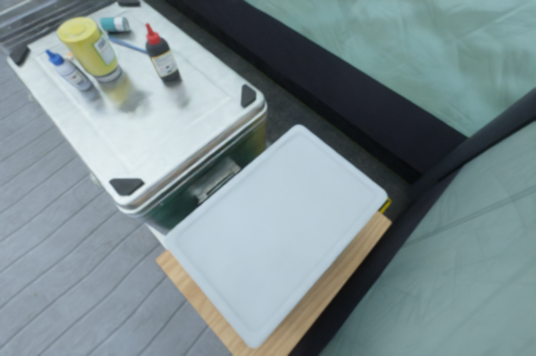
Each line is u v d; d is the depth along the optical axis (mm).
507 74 662
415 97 938
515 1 531
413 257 588
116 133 561
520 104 616
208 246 388
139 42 685
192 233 396
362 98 1143
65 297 1072
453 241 467
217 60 660
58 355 986
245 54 1617
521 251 291
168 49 566
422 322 351
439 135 987
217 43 1742
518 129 637
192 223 401
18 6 705
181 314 1052
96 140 553
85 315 1045
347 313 700
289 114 1493
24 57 656
